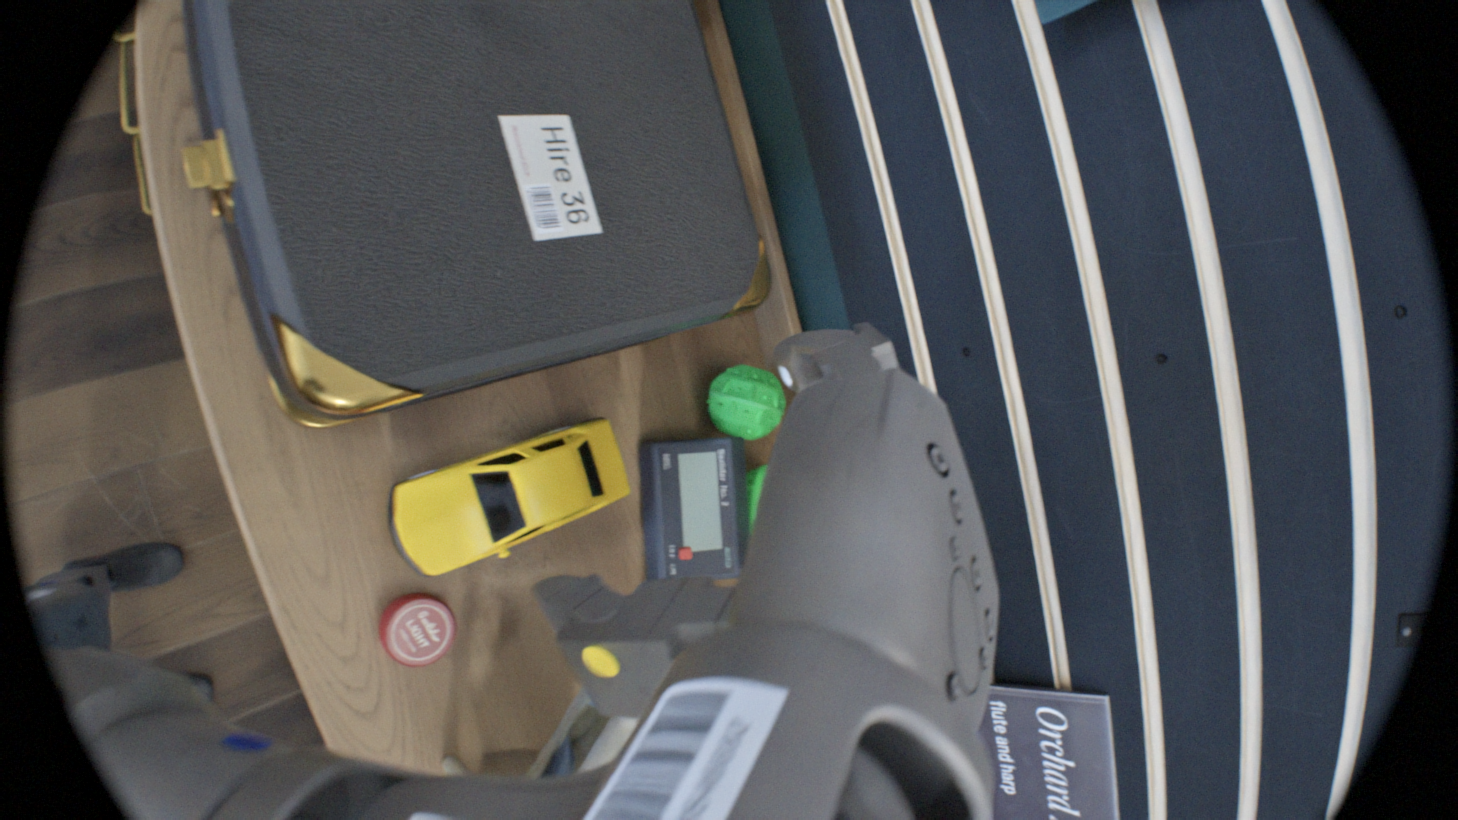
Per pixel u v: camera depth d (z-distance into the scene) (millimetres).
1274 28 307
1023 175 449
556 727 503
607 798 79
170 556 940
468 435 477
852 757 78
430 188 320
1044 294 462
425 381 316
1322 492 356
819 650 92
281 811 80
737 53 636
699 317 433
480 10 341
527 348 350
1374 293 309
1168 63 368
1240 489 406
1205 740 447
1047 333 469
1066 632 520
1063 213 436
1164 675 463
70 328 872
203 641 975
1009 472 523
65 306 867
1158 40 368
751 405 572
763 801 71
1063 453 484
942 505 125
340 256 291
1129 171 396
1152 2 363
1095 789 522
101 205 904
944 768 103
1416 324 294
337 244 290
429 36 322
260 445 387
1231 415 400
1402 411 310
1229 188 355
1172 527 435
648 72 415
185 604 963
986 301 498
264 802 80
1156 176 384
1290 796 399
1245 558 413
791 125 613
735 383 579
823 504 119
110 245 916
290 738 1045
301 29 280
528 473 447
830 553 112
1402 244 289
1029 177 446
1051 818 554
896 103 506
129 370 934
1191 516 423
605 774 88
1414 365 299
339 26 292
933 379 553
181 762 83
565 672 512
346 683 408
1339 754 367
